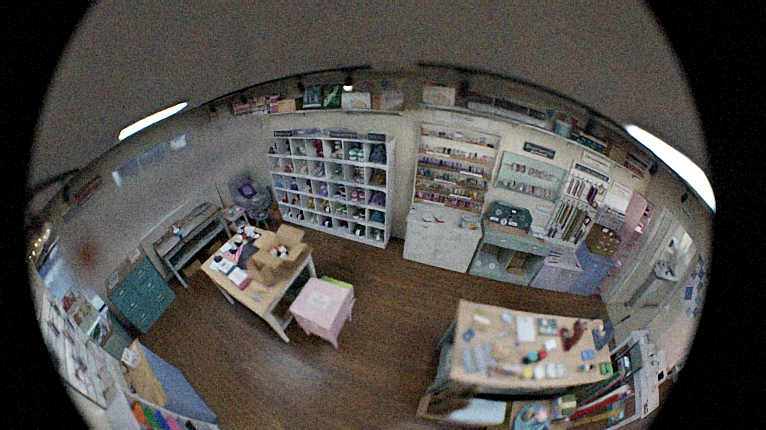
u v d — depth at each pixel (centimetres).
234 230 344.8
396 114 242.8
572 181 179.2
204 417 96.1
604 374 56.6
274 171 329.8
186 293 236.0
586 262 189.5
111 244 18.0
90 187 85.8
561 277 214.2
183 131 244.8
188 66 33.3
